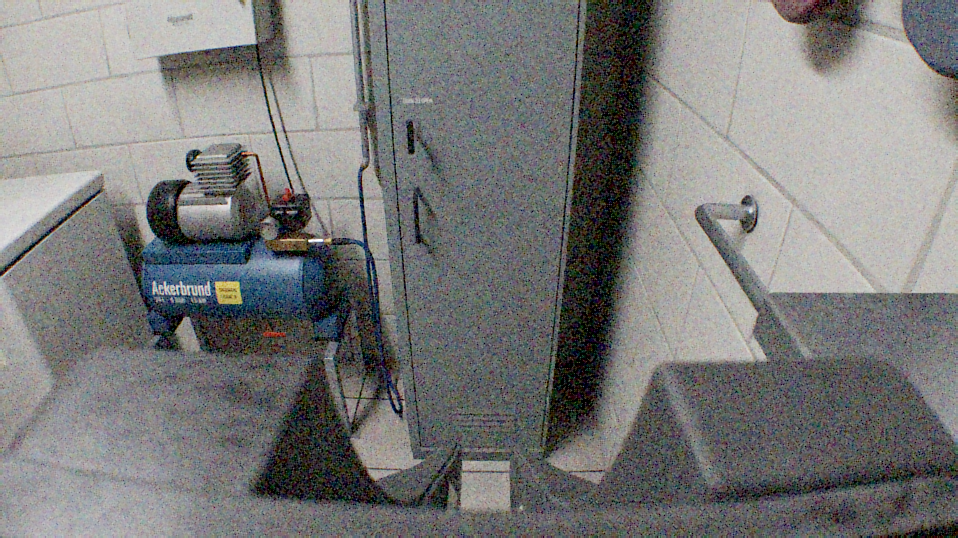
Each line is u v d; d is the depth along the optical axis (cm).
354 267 178.1
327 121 151.0
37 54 135.6
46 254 121.2
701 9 83.1
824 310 17.7
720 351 80.3
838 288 50.1
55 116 147.3
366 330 192.8
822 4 41.4
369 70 142.9
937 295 18.4
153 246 144.0
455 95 102.1
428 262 123.0
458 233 118.7
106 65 139.2
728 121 76.5
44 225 120.0
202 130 152.0
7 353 116.2
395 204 115.1
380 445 167.5
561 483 8.7
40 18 129.5
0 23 129.4
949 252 34.1
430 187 112.9
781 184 61.8
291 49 139.4
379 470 159.2
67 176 141.1
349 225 169.6
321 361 200.7
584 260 175.1
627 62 134.5
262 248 145.7
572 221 167.5
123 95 144.9
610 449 152.5
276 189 162.9
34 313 116.6
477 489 153.8
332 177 160.7
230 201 135.9
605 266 164.9
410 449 166.3
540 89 101.0
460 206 115.2
